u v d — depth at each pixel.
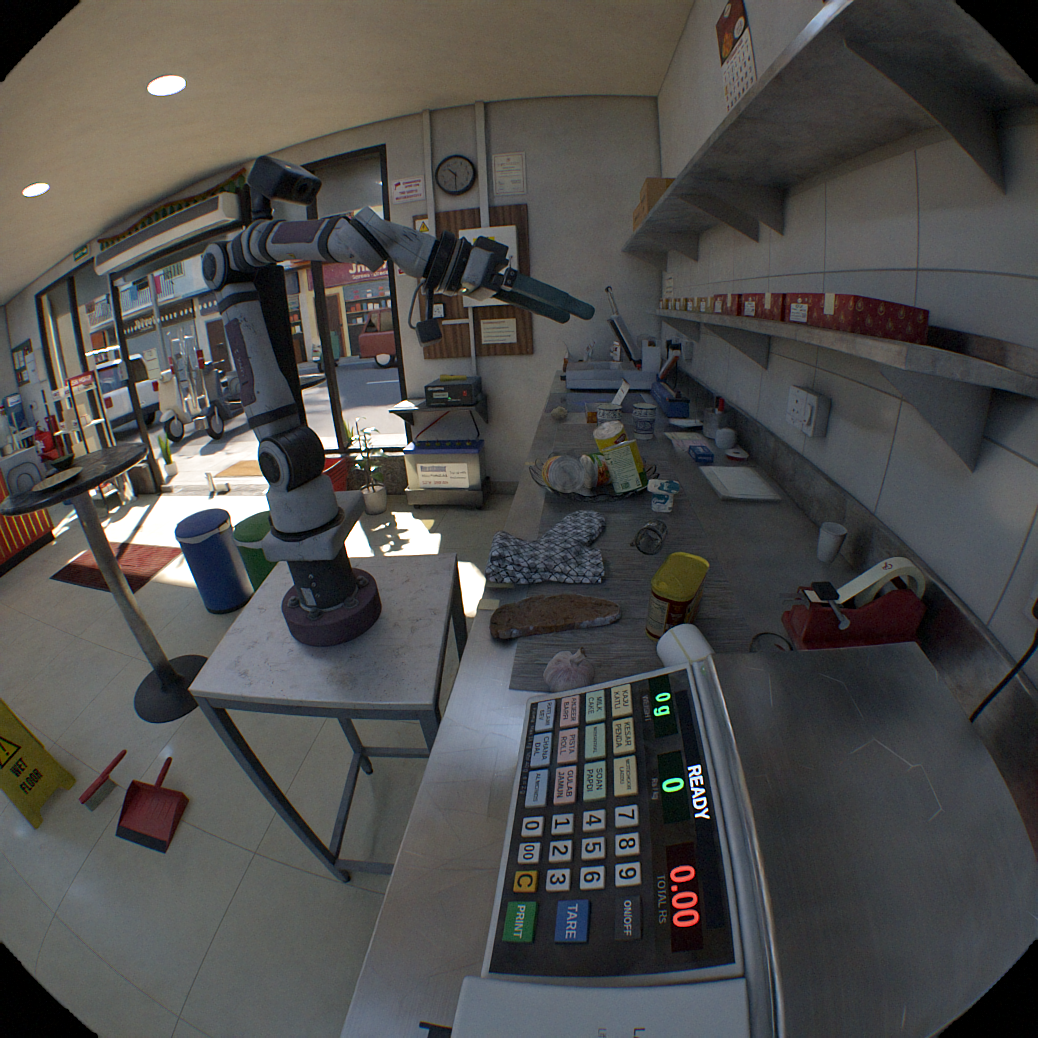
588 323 2.590
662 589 0.518
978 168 0.252
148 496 3.605
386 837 1.049
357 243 0.382
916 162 0.363
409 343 2.781
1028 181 0.179
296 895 0.856
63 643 1.663
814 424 0.766
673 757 0.301
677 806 0.263
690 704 0.338
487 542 2.573
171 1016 0.408
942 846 0.158
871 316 0.418
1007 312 0.289
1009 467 0.321
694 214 1.202
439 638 0.674
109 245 2.549
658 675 0.381
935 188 0.346
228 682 0.574
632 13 1.104
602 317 2.562
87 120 0.951
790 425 0.933
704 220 1.279
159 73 0.927
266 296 0.567
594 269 2.438
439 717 0.592
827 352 0.739
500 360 2.765
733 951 0.160
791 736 0.271
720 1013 0.122
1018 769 0.232
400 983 0.212
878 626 0.461
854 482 0.673
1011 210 0.229
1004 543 0.329
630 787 0.290
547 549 0.709
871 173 0.475
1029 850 0.112
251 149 2.094
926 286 0.427
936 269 0.397
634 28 1.219
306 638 0.650
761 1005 0.124
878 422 0.592
